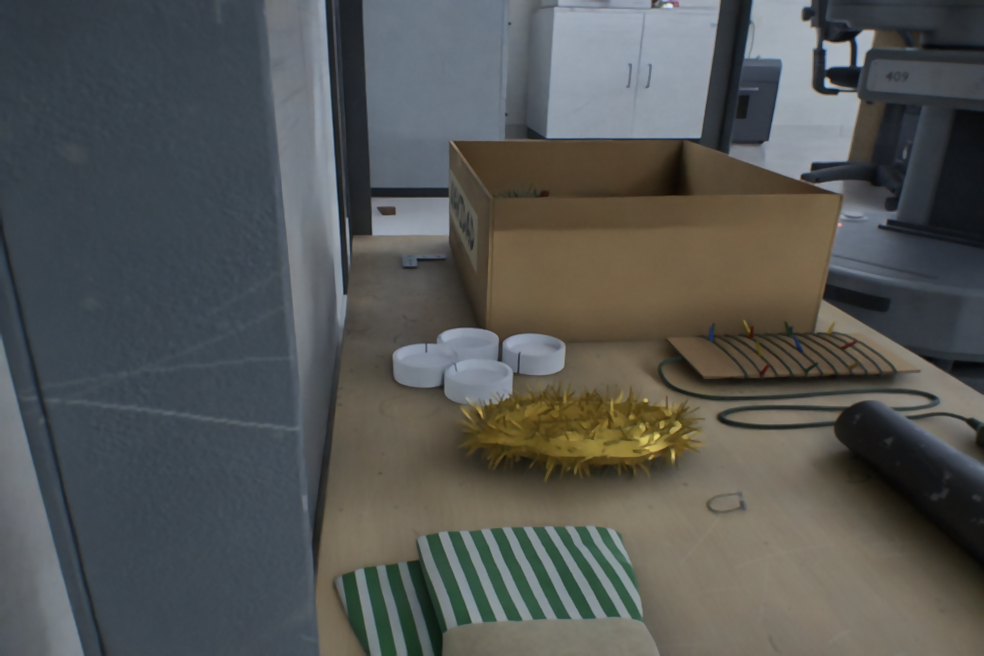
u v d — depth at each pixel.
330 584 0.459
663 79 3.786
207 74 0.092
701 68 3.787
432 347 0.753
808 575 0.477
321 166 1.052
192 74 0.091
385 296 0.960
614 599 0.419
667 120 3.871
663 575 0.473
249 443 0.113
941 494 0.505
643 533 0.512
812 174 2.757
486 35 2.525
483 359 0.721
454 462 0.590
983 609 0.450
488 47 2.541
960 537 0.489
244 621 0.126
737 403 0.697
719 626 0.434
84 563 0.118
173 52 0.090
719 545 0.502
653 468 0.588
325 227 1.079
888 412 0.587
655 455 0.570
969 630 0.433
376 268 1.074
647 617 0.439
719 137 1.258
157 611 0.123
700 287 0.817
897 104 2.693
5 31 0.087
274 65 0.599
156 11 0.088
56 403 0.106
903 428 0.564
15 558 0.158
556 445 0.555
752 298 0.830
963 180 1.270
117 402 0.107
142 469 0.112
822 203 0.794
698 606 0.448
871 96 1.148
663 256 0.798
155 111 0.093
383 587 0.448
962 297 1.050
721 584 0.467
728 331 0.843
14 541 0.158
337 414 0.660
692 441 0.571
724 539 0.508
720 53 1.204
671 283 0.811
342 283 1.472
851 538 0.513
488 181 1.181
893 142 2.741
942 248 1.258
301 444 0.114
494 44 2.539
